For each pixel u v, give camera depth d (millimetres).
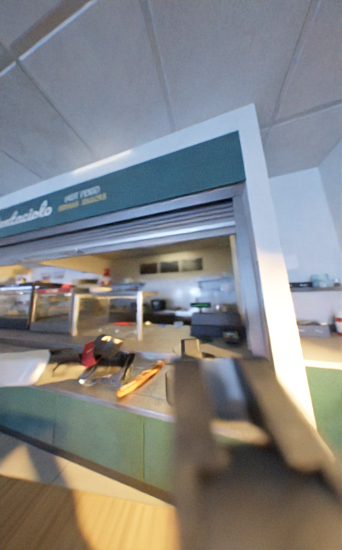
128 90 668
